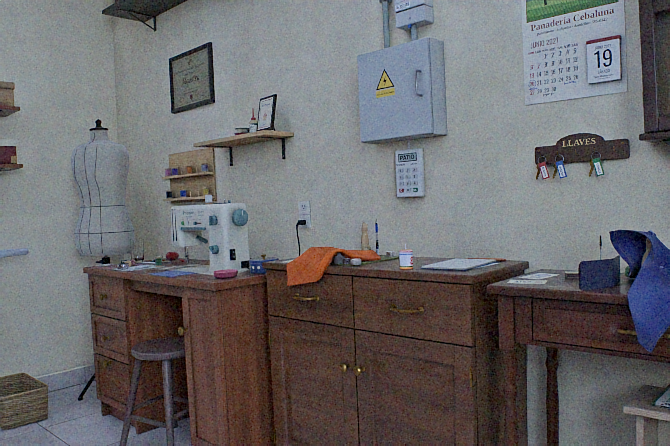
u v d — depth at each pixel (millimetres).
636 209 1529
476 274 1509
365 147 2172
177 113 3053
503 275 1644
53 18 3243
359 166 2198
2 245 3040
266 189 2582
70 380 3296
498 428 1619
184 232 2524
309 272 1871
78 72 3354
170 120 3104
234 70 2695
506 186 1788
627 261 1331
